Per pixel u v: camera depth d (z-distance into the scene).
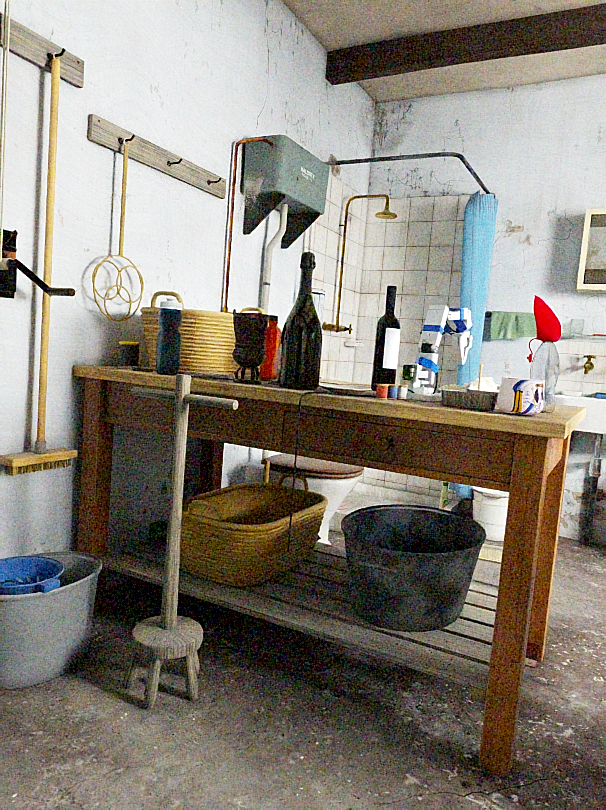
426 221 3.683
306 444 1.614
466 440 1.413
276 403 1.653
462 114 3.572
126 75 2.016
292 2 2.776
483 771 1.405
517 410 1.342
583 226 3.291
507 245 3.480
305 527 2.064
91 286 1.986
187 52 2.263
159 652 1.531
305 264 1.630
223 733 1.465
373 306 3.868
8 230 1.697
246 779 1.316
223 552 1.836
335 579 1.988
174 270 2.336
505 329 3.417
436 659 1.509
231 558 1.831
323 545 2.328
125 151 1.983
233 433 1.727
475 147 3.544
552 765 1.447
